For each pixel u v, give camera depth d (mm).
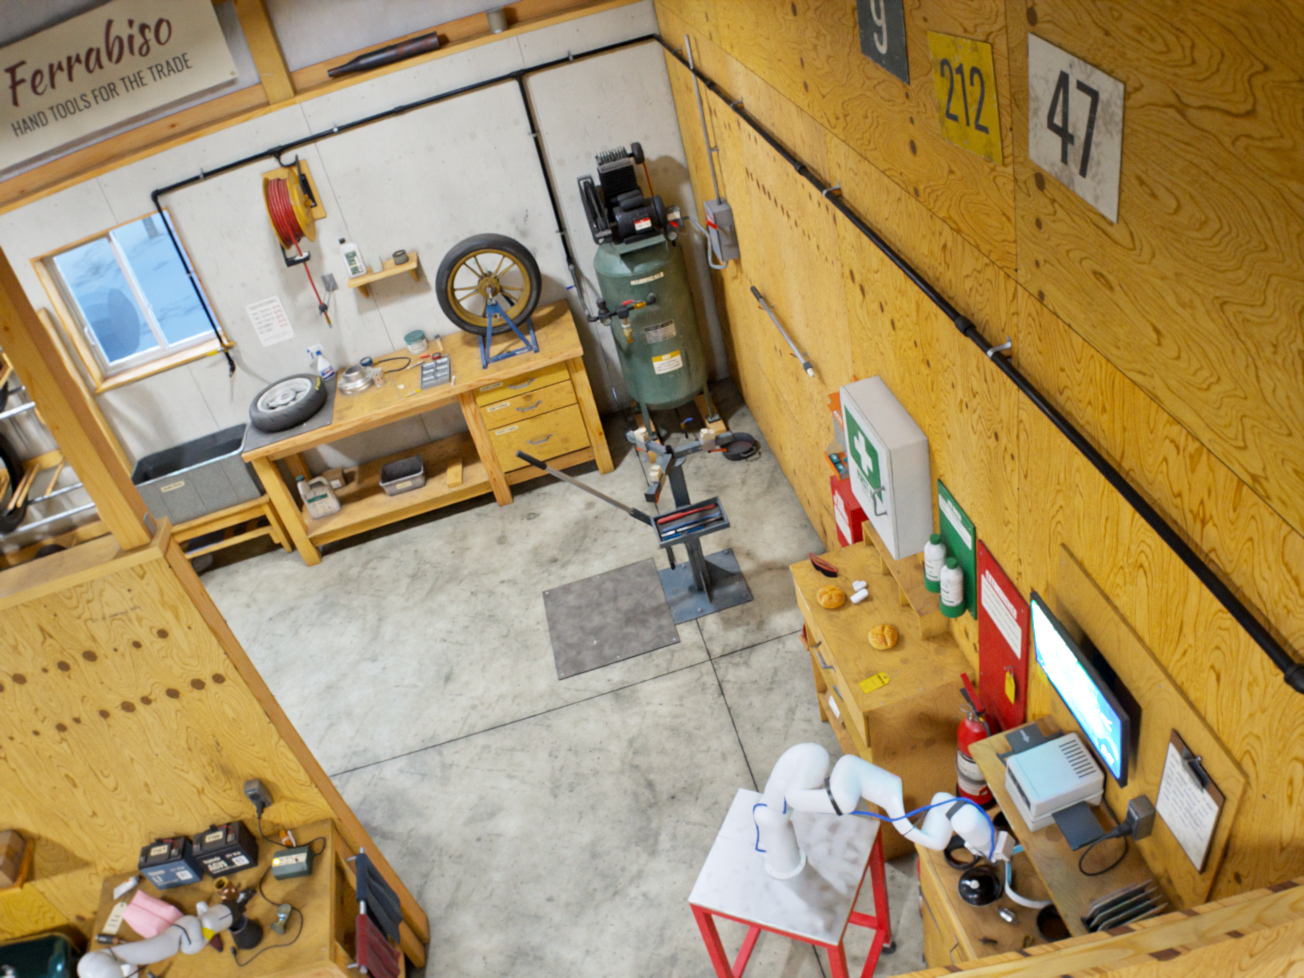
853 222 2941
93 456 2414
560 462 6025
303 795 3218
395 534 6066
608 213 5720
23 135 4784
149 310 5635
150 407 5823
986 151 2051
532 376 5622
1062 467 2165
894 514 3173
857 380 3618
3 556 6057
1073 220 1798
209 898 3107
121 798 3051
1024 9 1711
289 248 5217
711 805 4121
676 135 5703
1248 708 1649
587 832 4132
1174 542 1681
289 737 3121
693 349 5867
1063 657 2220
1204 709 1808
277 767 3123
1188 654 1822
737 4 3621
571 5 5316
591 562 5498
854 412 3251
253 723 2999
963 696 3095
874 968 3227
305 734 4885
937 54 2123
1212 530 1632
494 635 5195
